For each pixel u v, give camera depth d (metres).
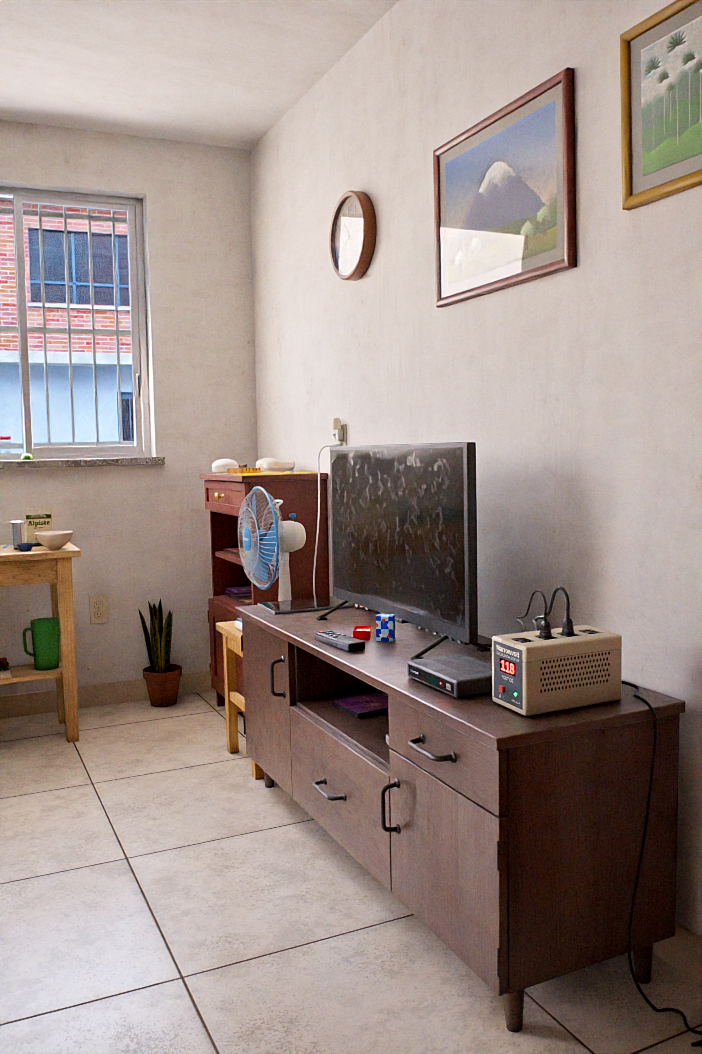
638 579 1.736
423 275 2.439
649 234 1.658
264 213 3.578
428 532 2.005
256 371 3.767
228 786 2.675
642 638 1.734
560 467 1.940
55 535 3.032
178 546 3.681
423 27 2.365
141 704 3.580
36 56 2.767
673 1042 1.462
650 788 1.517
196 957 1.755
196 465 3.694
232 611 3.207
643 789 1.555
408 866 1.725
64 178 3.396
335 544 2.491
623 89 1.666
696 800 1.623
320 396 3.146
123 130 3.438
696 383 1.575
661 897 1.593
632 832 1.551
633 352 1.715
